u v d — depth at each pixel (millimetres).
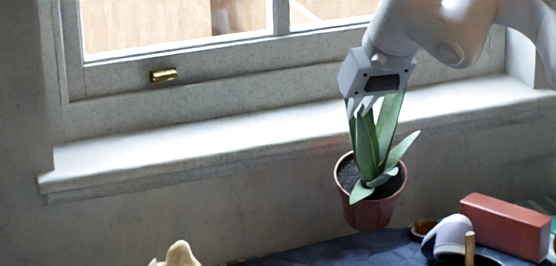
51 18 1980
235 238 2122
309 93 2196
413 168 2199
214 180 2067
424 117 2125
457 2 1581
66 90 2034
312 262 2055
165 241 2076
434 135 2175
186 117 2129
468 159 2234
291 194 2129
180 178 2027
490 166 2258
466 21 1556
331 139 2070
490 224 2045
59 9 1980
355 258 2063
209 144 2035
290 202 2134
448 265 1986
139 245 2061
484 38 1574
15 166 1932
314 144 2062
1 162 1921
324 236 2184
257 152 2030
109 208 2017
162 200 2046
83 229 2014
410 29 1580
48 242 2000
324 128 2085
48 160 1949
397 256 2064
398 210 2220
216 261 2125
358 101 1756
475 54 1557
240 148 2022
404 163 2188
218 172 2049
